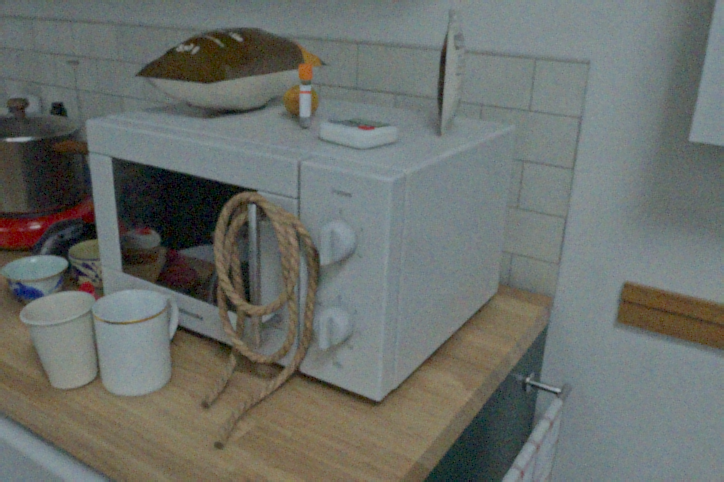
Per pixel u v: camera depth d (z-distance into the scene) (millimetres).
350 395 764
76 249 996
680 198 902
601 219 968
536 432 874
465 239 843
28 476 763
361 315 705
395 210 659
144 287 891
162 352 750
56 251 1026
